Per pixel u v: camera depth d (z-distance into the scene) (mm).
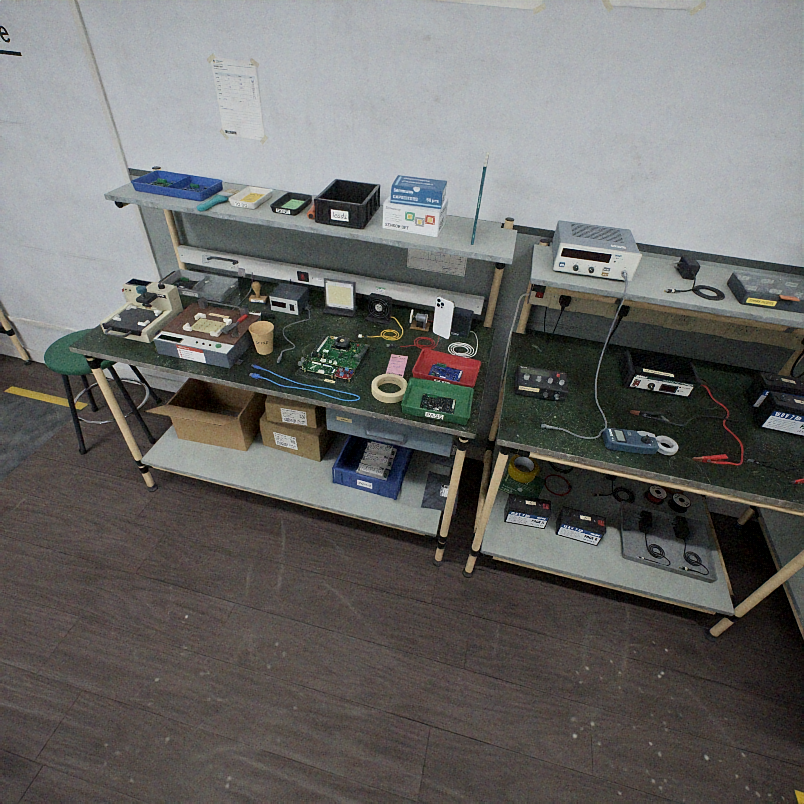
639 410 1410
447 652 1581
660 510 1822
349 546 1855
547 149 1357
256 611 1647
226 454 1898
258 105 1471
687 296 1273
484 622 1662
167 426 2283
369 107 1400
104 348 1490
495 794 1309
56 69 1554
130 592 1672
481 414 2060
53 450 2133
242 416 1819
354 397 1382
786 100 1164
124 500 1956
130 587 1685
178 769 1311
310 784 1303
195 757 1333
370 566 1797
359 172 1527
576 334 1705
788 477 1241
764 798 1336
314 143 1504
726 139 1242
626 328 1644
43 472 2039
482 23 1212
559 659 1584
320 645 1575
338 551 1836
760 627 1704
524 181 1425
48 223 1972
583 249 1272
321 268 1789
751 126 1212
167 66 1465
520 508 1677
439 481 1833
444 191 1367
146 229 1867
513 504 1688
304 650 1560
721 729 1457
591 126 1296
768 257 1395
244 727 1393
